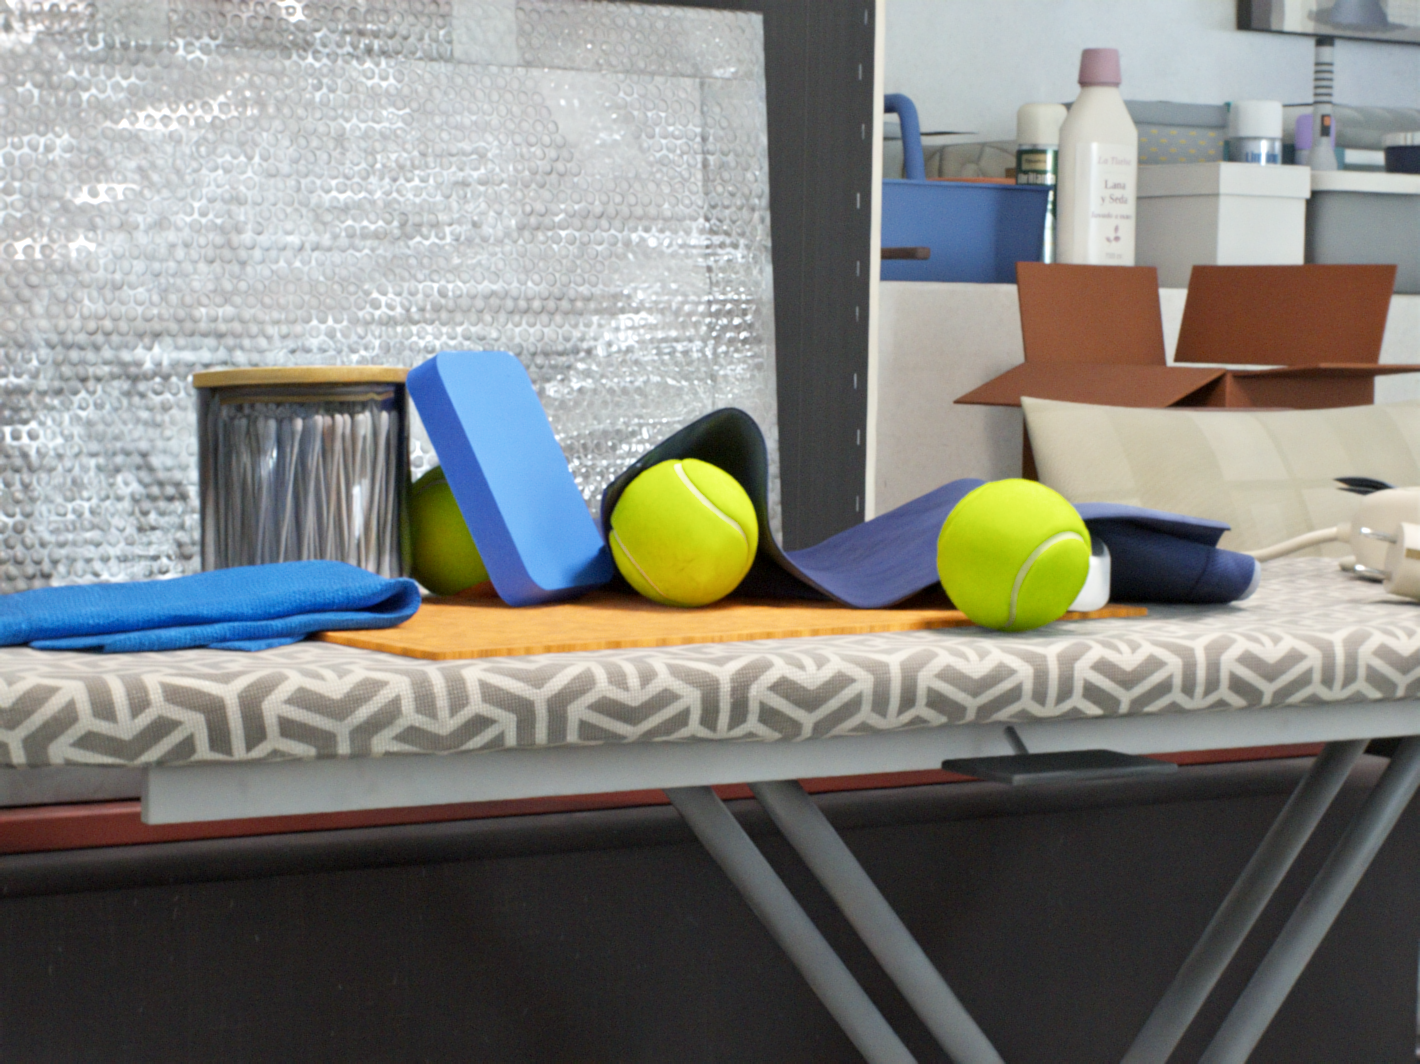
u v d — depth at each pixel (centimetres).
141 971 153.0
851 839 174.7
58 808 156.9
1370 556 167.9
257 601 128.3
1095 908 183.5
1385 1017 196.3
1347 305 288.6
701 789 149.9
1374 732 152.8
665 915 168.2
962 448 311.3
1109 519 148.0
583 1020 165.9
